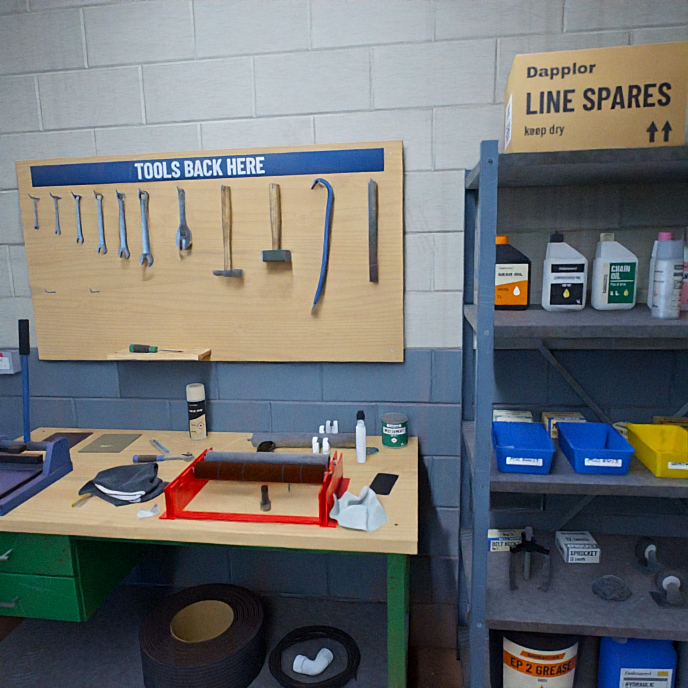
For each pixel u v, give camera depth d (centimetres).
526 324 133.2
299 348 190.3
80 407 209.7
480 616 147.3
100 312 198.0
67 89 187.7
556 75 130.3
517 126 134.2
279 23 174.5
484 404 136.5
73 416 211.0
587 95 129.8
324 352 189.3
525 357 183.4
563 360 181.9
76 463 174.7
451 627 205.6
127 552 170.6
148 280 193.2
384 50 171.8
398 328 184.3
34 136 192.5
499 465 144.2
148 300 194.6
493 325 132.7
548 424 169.2
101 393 207.4
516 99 133.1
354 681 167.2
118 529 134.4
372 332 185.8
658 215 169.7
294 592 212.0
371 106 175.7
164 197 186.9
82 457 179.8
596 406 182.1
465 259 178.8
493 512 195.0
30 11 184.8
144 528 133.4
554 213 173.8
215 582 215.9
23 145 193.6
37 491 152.5
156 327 196.1
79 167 188.9
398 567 130.4
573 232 174.0
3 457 158.0
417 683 191.7
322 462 149.3
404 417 183.1
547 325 131.4
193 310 193.0
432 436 192.8
